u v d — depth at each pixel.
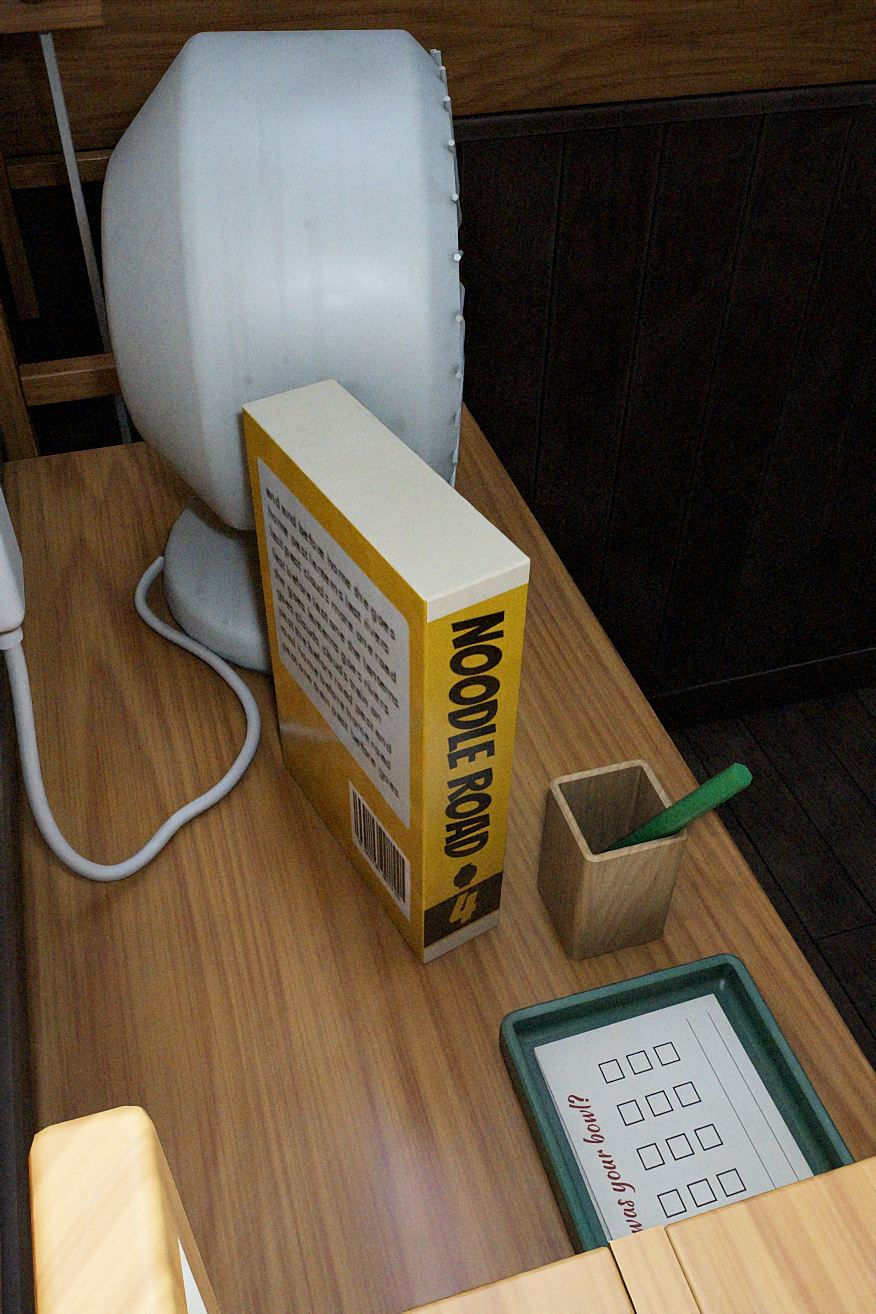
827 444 1.434
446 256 0.392
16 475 0.639
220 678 0.521
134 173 0.402
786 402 1.368
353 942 0.420
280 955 0.415
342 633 0.358
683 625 1.584
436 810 0.355
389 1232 0.345
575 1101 0.370
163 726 0.499
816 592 1.623
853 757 1.698
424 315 0.390
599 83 1.044
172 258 0.384
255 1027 0.394
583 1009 0.390
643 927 0.412
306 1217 0.348
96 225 0.997
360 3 0.941
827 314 1.298
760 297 1.255
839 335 1.323
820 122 1.135
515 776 0.480
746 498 1.456
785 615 1.636
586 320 1.209
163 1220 0.088
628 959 0.416
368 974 0.410
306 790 0.465
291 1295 0.332
